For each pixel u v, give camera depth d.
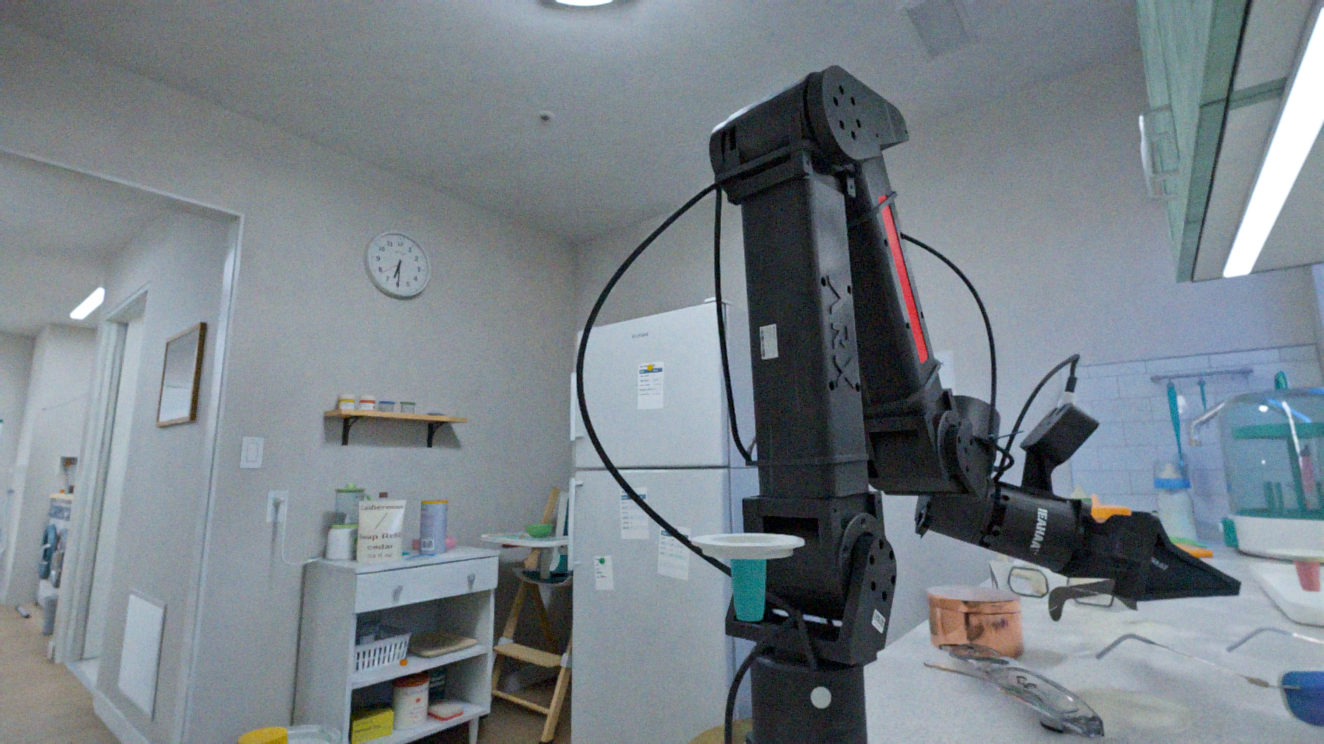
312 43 1.952
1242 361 1.766
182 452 2.447
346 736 2.007
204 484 2.164
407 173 2.801
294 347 2.396
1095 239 2.032
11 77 1.853
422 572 2.251
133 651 2.510
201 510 2.151
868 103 0.383
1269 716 0.388
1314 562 0.507
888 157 2.516
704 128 2.454
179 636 2.197
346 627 2.069
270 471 2.285
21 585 5.166
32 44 1.897
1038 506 0.468
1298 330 1.706
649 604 2.100
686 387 2.113
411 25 1.877
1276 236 0.884
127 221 3.305
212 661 2.087
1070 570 0.472
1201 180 0.717
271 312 2.345
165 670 2.250
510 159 2.684
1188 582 0.423
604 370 2.374
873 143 0.381
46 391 5.407
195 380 2.404
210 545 2.117
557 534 3.083
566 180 2.881
